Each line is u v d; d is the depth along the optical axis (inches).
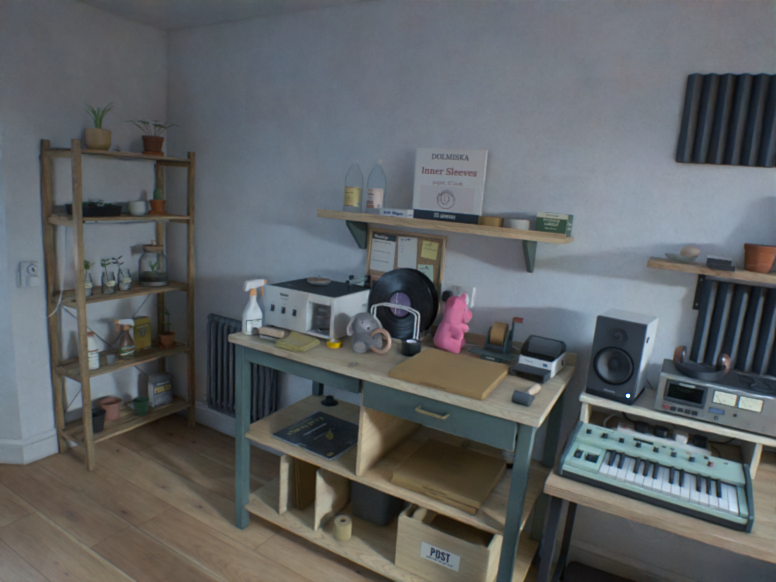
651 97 69.95
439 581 72.45
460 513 67.42
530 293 82.17
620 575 80.04
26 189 94.09
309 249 102.72
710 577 74.02
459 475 73.13
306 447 80.87
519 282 82.82
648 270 73.20
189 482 100.66
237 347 82.12
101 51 102.03
